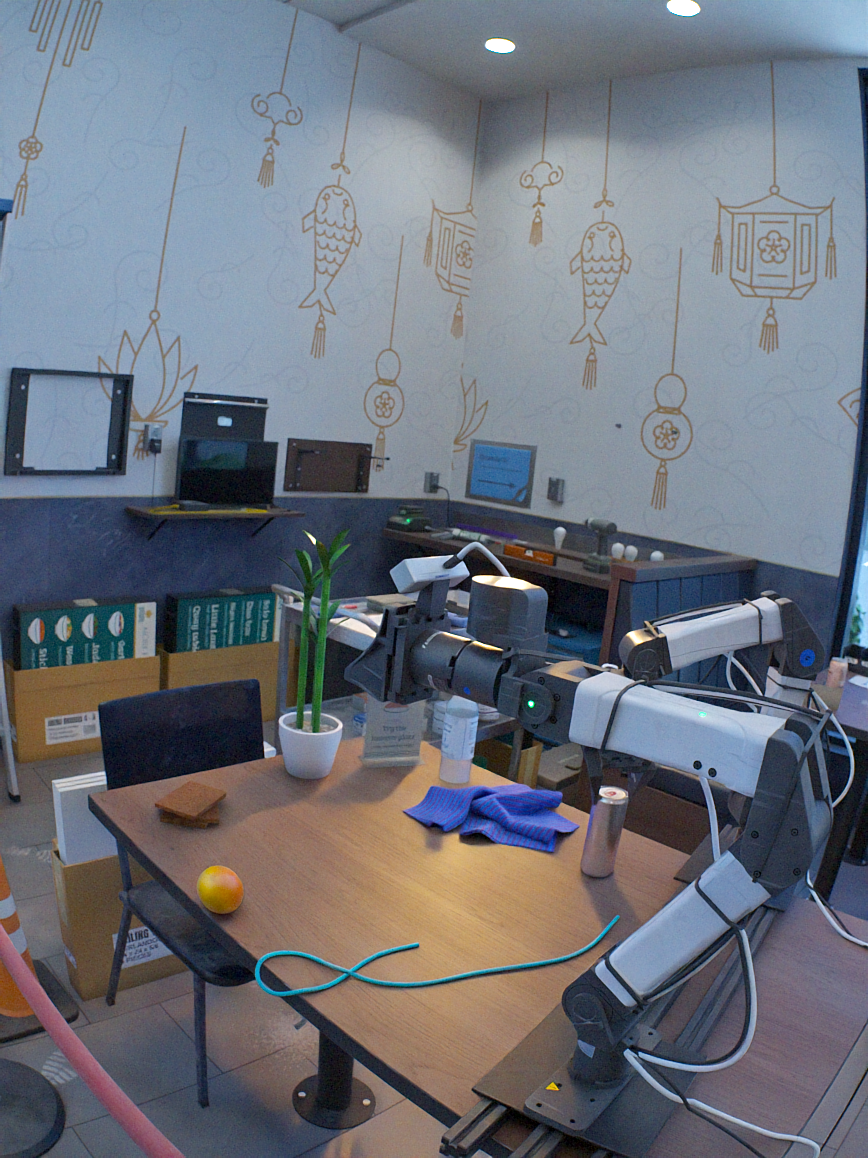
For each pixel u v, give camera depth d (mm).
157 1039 1620
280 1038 1714
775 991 924
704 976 969
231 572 3781
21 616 2872
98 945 1705
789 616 1093
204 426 3525
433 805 1442
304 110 3475
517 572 4422
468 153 4312
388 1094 1564
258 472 3697
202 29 2953
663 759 652
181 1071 1527
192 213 3219
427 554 4469
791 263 3194
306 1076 1591
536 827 1356
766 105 3135
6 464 2853
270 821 1332
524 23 3212
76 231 2855
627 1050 680
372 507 4344
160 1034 1641
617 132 3747
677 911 648
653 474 3813
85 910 1669
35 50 2443
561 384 4155
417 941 1032
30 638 2918
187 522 3555
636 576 2628
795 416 3272
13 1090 1273
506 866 1266
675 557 3730
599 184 3867
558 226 4078
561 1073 721
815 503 3239
